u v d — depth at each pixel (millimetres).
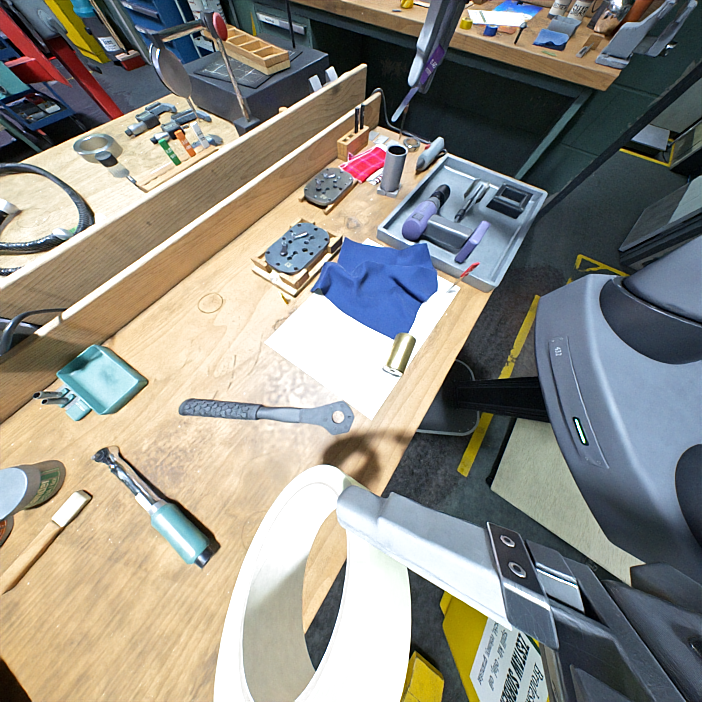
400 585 88
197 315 373
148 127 503
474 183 446
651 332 220
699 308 194
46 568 247
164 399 320
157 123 511
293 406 321
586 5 810
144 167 456
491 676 591
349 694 56
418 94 1401
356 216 474
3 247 343
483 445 1078
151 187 340
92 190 425
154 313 372
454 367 972
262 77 472
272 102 491
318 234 397
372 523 77
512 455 962
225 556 255
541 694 499
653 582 81
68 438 297
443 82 1293
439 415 892
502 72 832
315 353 350
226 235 418
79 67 1008
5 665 219
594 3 854
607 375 226
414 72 253
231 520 268
